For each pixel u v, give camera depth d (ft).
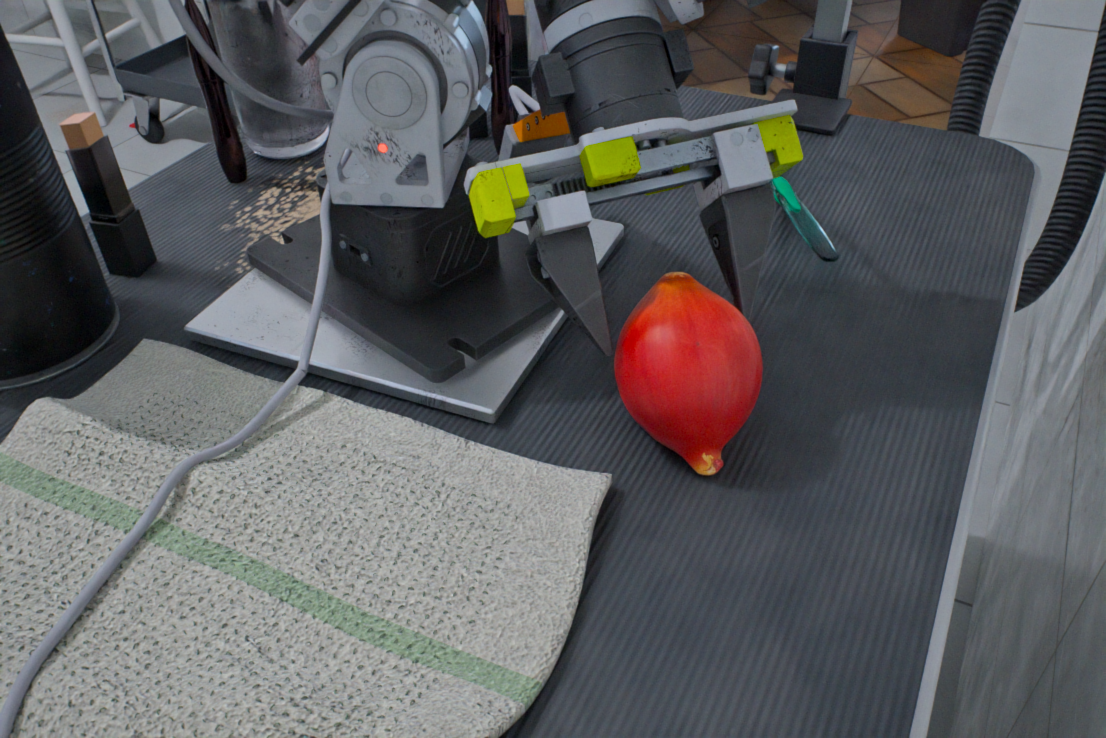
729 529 1.360
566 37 1.386
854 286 1.833
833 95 2.467
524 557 1.306
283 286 1.815
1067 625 1.977
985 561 3.671
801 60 2.452
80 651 1.202
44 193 1.546
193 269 1.933
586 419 1.550
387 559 1.314
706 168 1.453
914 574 1.291
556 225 1.353
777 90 7.532
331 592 1.270
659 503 1.402
